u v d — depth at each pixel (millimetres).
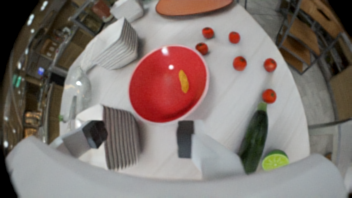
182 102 211
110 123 158
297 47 676
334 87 480
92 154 182
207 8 248
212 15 250
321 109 698
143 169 236
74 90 413
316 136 697
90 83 357
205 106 219
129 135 200
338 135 85
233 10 234
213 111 214
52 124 909
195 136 54
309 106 783
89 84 359
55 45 5125
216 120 210
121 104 280
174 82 229
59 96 1081
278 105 178
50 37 2218
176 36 267
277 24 989
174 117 171
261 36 202
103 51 202
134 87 204
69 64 1688
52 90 918
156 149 234
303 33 473
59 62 1425
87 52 430
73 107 365
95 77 350
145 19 328
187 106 181
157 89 232
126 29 213
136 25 336
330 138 572
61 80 2239
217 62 225
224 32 231
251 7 1145
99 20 1825
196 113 222
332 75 511
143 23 325
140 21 335
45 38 1822
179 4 286
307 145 141
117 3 276
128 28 225
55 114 986
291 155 153
